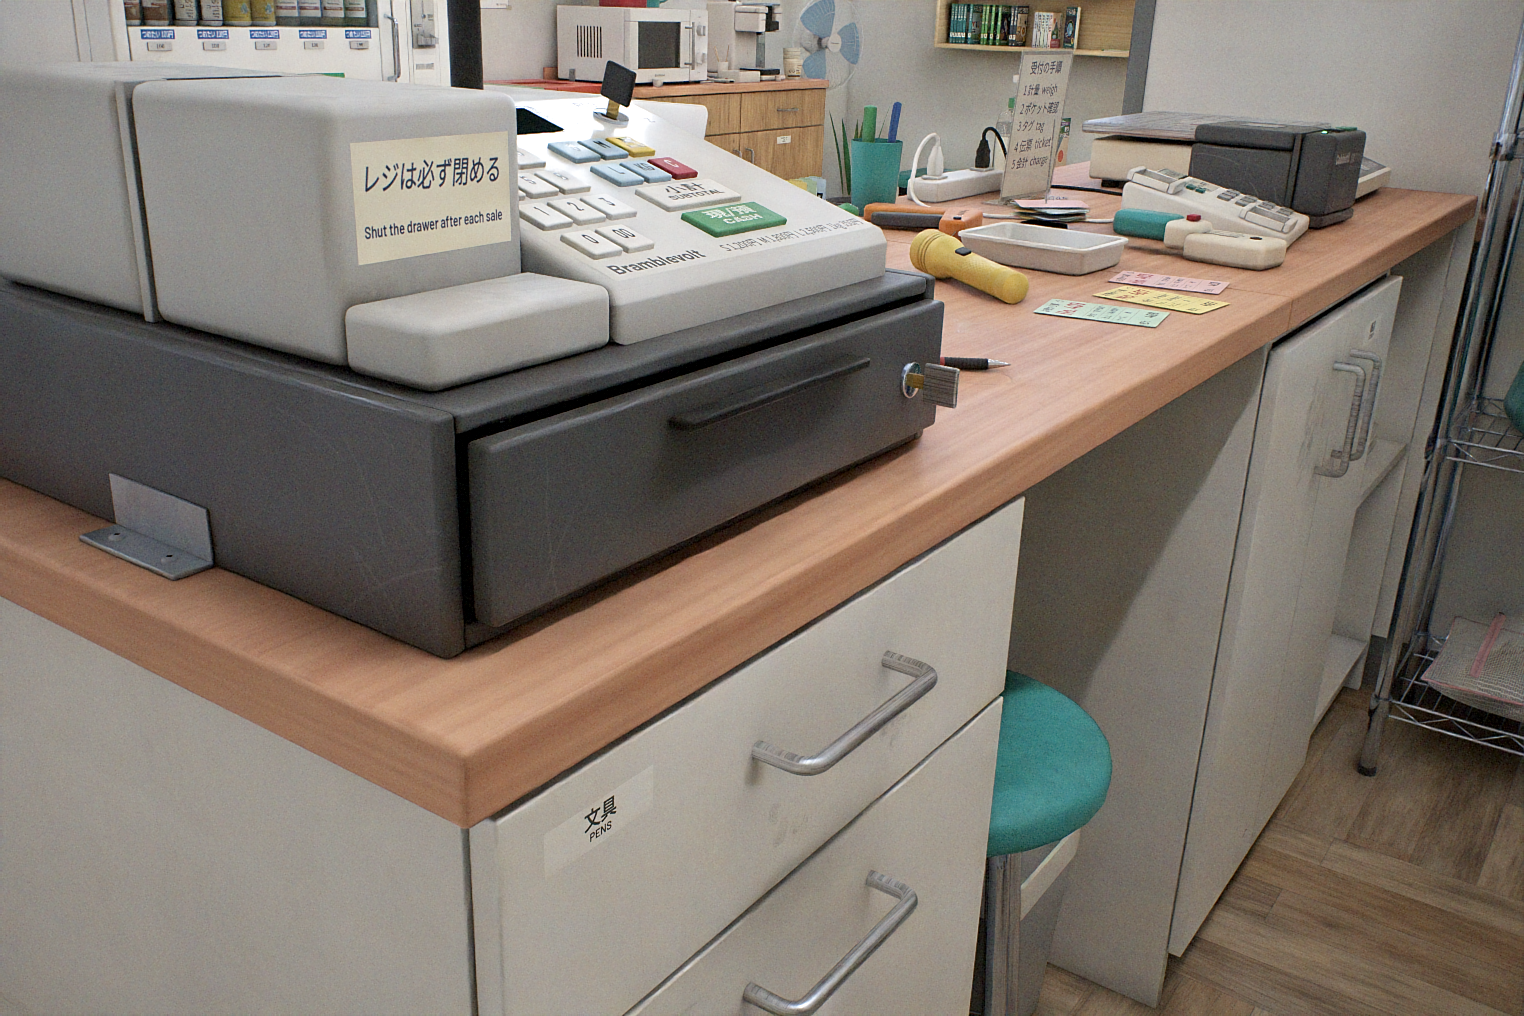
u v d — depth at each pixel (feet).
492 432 2.264
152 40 10.182
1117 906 5.524
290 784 1.975
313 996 2.108
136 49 10.098
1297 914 6.169
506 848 1.750
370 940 1.964
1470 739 6.985
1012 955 4.490
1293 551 5.415
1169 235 5.075
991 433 2.912
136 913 2.399
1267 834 6.765
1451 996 5.682
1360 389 5.190
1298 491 5.230
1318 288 4.698
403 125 1.892
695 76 17.030
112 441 2.194
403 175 1.910
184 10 10.440
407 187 1.921
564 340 1.997
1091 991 5.641
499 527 1.792
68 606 2.121
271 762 1.989
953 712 2.884
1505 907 6.266
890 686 2.595
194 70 2.301
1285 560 5.328
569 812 1.843
